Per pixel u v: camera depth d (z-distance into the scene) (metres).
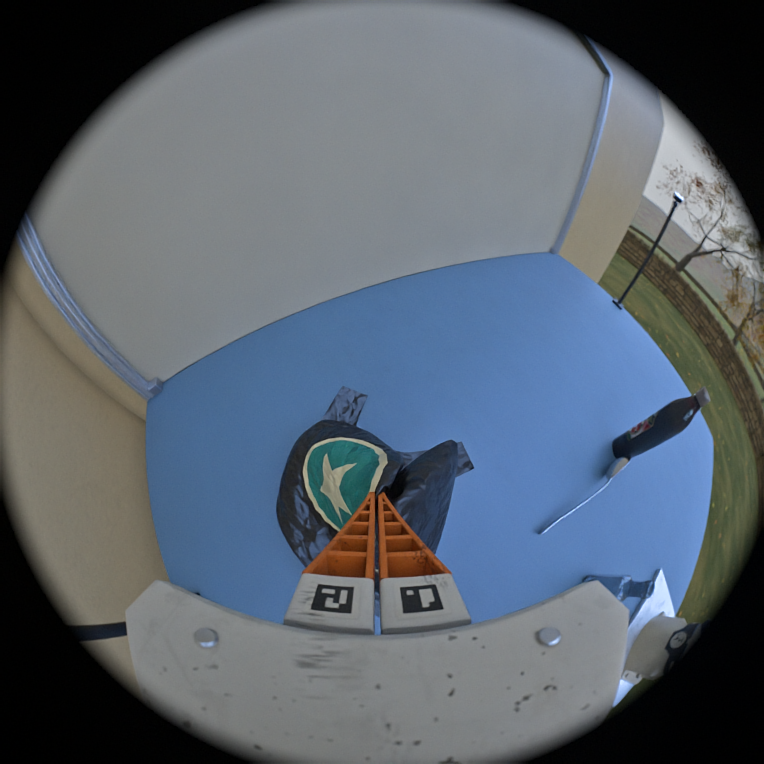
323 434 0.263
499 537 0.256
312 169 0.261
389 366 0.410
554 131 0.286
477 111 0.234
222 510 0.258
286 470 0.254
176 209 0.182
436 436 0.341
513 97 0.193
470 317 0.493
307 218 0.333
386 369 0.406
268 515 0.265
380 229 0.429
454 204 0.449
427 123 0.249
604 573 0.188
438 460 0.204
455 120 0.251
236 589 0.195
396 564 0.073
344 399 0.367
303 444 0.260
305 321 0.471
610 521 0.241
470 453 0.326
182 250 0.238
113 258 0.148
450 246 0.563
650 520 0.216
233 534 0.241
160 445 0.297
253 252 0.327
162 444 0.299
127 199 0.106
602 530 0.235
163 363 0.349
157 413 0.332
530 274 0.655
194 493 0.264
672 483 0.246
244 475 0.293
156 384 0.344
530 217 0.596
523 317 0.510
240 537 0.241
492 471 0.310
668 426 0.184
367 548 0.079
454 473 0.220
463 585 0.221
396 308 0.498
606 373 0.427
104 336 0.207
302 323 0.467
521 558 0.235
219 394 0.366
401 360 0.418
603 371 0.430
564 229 0.724
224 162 0.174
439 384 0.392
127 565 0.155
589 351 0.465
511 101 0.205
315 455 0.233
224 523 0.248
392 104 0.198
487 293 0.555
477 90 0.182
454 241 0.554
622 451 0.288
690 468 0.250
